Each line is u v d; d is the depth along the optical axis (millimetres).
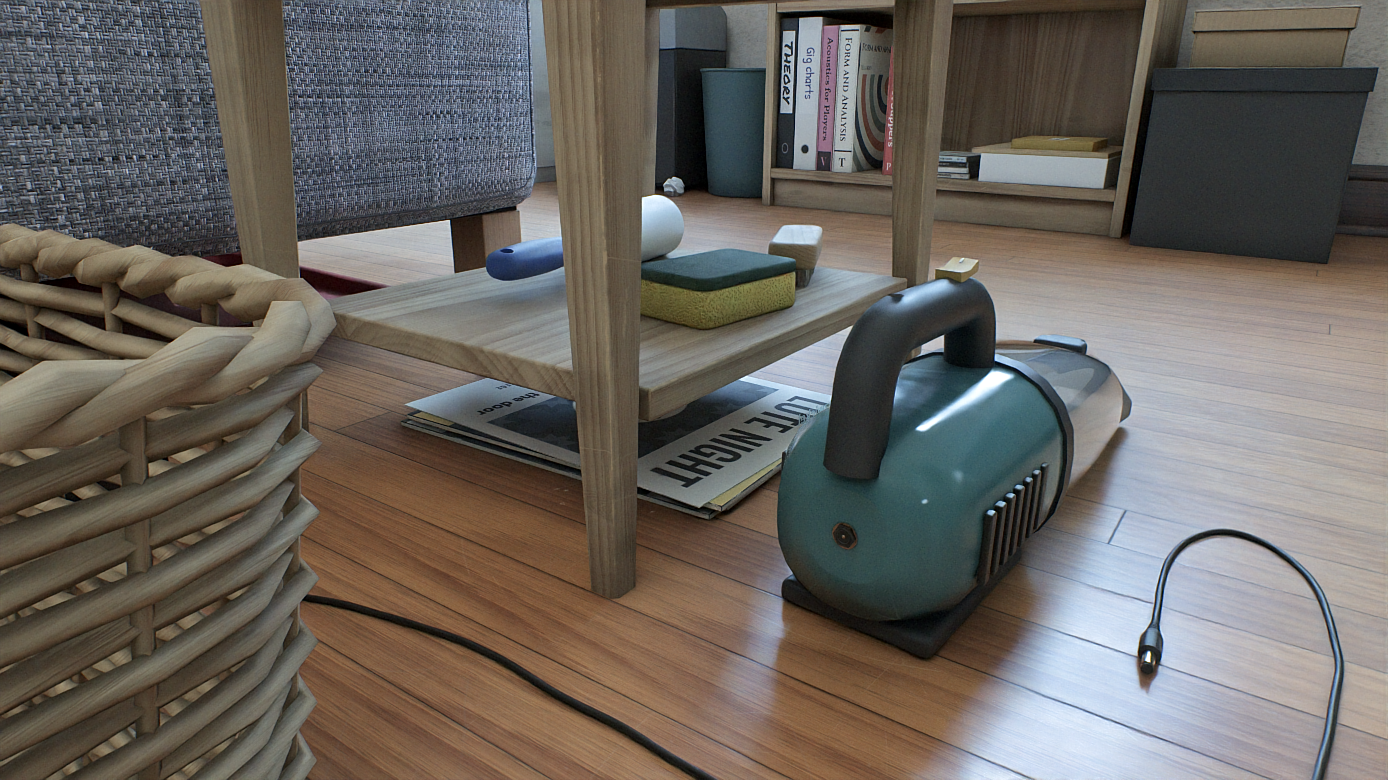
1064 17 1713
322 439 621
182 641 164
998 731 343
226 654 176
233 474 166
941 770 323
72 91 536
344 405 687
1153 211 1392
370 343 552
